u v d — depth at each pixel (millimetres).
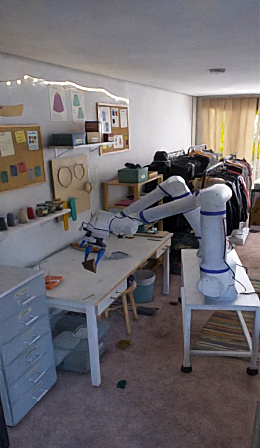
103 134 3212
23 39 1898
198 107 6466
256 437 2005
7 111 2340
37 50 2188
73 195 3120
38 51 2219
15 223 2341
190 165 4643
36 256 2792
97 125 3099
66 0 1308
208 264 2160
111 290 2343
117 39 1934
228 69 3126
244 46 2169
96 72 3180
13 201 2490
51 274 2574
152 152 4794
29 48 2126
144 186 4673
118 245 3159
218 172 4505
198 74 3426
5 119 2333
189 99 6081
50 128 2768
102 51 2252
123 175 3562
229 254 3189
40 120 2650
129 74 3348
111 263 2757
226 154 6475
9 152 2378
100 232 2355
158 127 4892
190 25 1676
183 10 1448
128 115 3956
